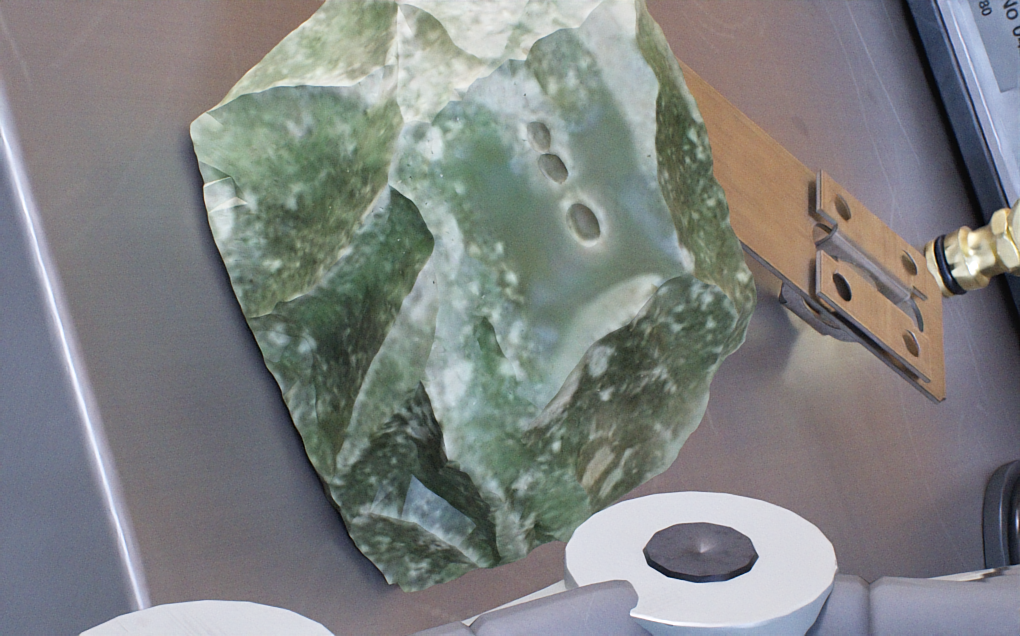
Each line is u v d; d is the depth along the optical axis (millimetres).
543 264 320
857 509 502
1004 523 564
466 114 317
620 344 326
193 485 310
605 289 322
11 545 305
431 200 315
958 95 639
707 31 521
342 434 327
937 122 643
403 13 327
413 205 315
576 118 322
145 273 317
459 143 317
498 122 319
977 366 603
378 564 337
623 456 341
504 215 319
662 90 328
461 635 162
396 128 316
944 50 640
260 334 331
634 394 334
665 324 331
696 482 440
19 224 301
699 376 342
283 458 330
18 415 303
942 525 543
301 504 330
